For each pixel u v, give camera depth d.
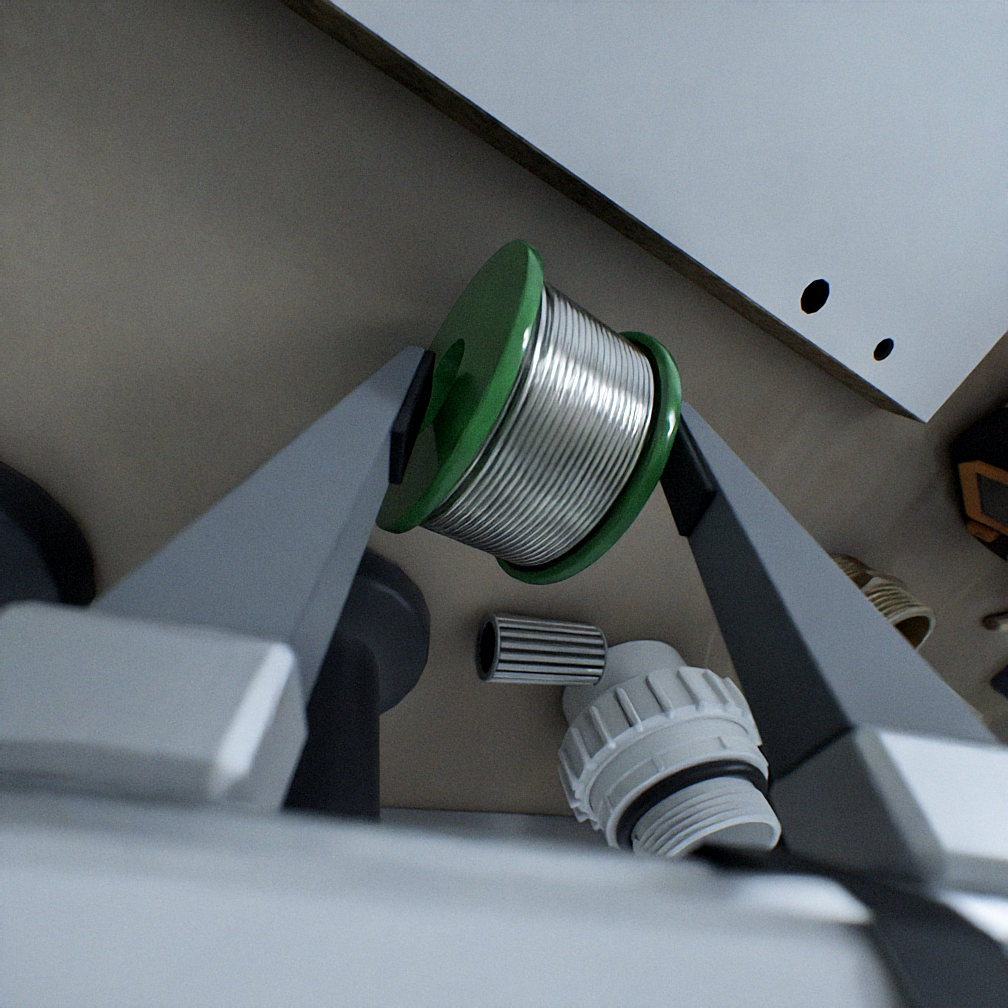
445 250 0.116
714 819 0.147
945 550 0.220
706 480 0.077
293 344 0.119
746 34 0.093
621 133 0.097
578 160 0.097
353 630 0.141
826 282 0.122
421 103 0.101
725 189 0.106
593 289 0.128
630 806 0.159
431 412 0.111
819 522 0.192
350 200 0.107
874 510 0.196
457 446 0.074
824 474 0.180
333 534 0.051
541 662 0.165
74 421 0.117
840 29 0.096
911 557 0.217
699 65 0.094
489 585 0.172
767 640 0.058
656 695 0.167
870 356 0.136
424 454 0.088
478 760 0.223
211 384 0.119
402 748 0.207
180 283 0.108
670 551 0.183
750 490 0.076
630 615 0.196
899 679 0.051
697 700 0.164
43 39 0.086
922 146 0.111
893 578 0.191
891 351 0.137
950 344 0.140
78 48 0.087
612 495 0.089
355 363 0.124
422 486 0.081
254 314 0.114
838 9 0.094
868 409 0.169
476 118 0.095
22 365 0.109
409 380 0.083
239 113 0.096
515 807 0.251
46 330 0.107
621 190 0.102
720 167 0.104
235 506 0.051
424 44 0.084
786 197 0.110
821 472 0.179
